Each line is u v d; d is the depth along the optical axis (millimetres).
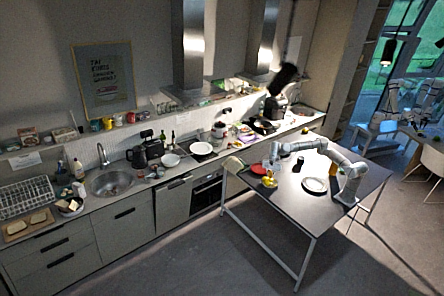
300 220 2435
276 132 3804
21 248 2105
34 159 2418
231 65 3453
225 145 3404
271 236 3349
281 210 2537
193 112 3379
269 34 3309
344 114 5331
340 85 4402
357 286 2876
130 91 2706
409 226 3673
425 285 2984
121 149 2951
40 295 2423
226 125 3527
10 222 2189
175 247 3118
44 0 1996
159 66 2806
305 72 4478
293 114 4375
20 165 2369
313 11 4039
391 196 4178
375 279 2964
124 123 2742
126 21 2405
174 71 2901
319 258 3133
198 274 2858
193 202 3252
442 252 3374
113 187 2828
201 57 2806
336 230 3512
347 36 3869
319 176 3020
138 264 2909
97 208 2364
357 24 3874
